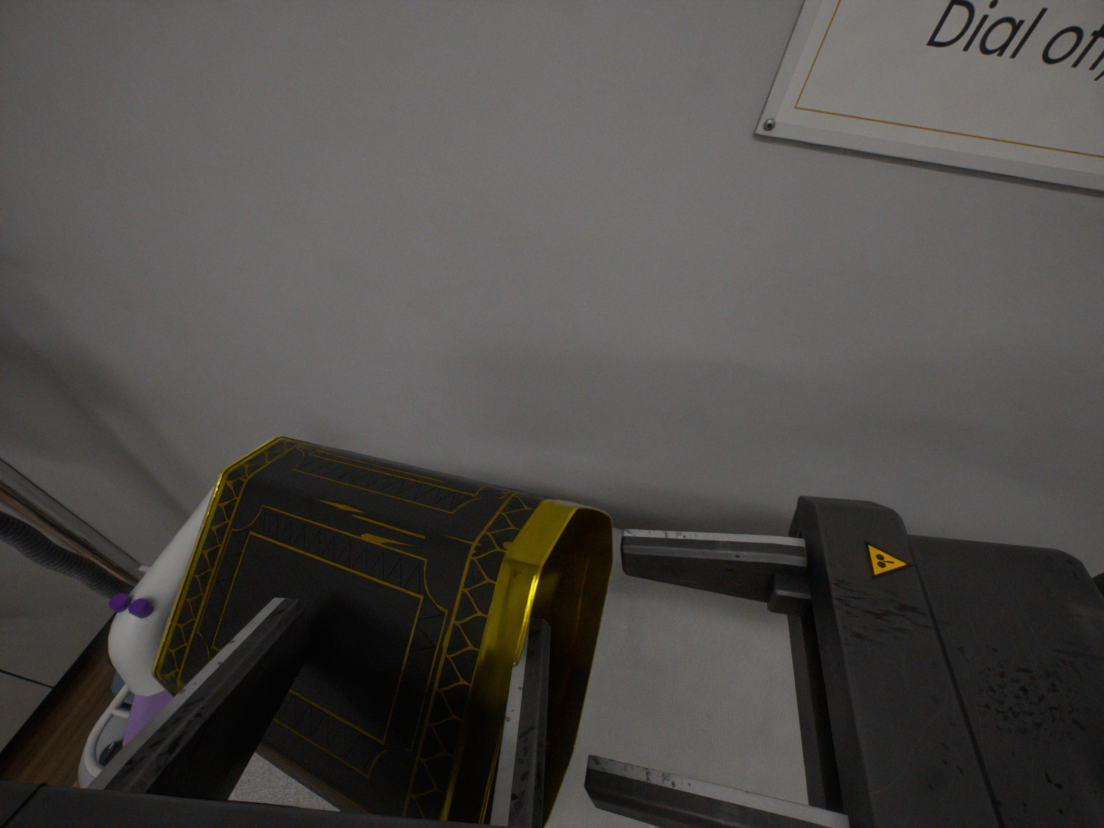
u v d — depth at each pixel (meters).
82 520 1.047
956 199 0.273
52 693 1.129
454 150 0.309
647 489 0.539
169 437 0.679
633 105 0.271
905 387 0.372
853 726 0.107
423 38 0.267
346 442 0.594
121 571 0.751
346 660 0.134
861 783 0.101
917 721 0.104
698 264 0.332
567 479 0.557
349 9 0.264
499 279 0.374
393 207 0.347
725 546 0.157
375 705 0.127
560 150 0.296
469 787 0.112
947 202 0.275
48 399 0.668
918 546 0.135
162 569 0.375
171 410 0.623
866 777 0.099
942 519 0.476
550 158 0.300
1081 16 0.209
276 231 0.383
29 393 0.667
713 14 0.236
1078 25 0.211
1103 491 0.408
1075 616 0.115
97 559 0.709
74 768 1.049
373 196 0.344
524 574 0.120
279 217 0.373
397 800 0.119
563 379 0.439
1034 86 0.229
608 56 0.256
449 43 0.267
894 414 0.393
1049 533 0.460
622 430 0.475
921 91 0.238
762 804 0.108
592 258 0.345
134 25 0.292
